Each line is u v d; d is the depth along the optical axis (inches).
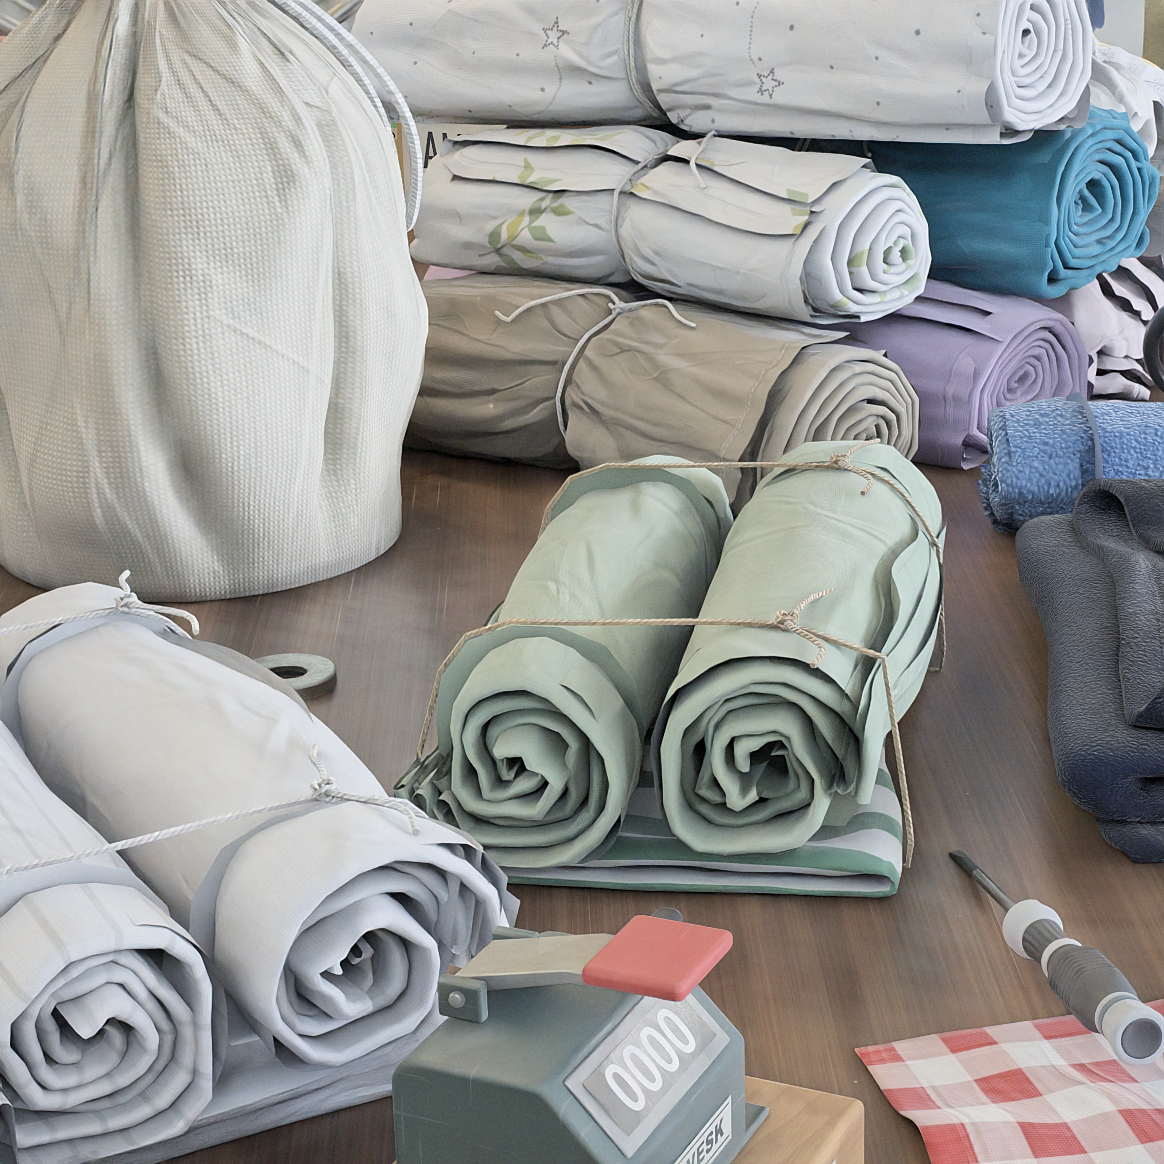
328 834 28.04
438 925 28.82
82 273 42.81
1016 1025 30.46
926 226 51.38
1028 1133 28.05
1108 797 34.56
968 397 51.16
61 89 43.17
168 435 43.53
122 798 31.69
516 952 25.11
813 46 50.50
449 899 28.58
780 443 47.43
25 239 43.06
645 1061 24.64
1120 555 40.54
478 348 52.00
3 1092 27.18
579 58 53.74
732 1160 26.02
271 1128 28.75
